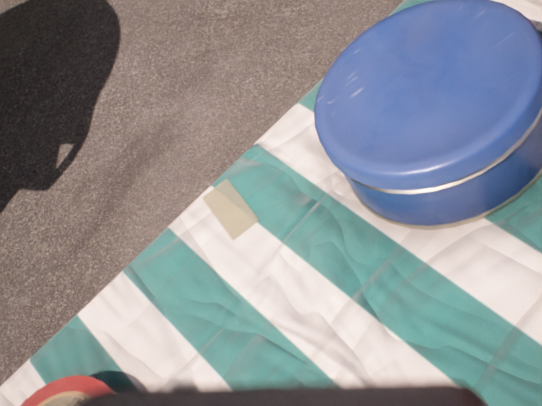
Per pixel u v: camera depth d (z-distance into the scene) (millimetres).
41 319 1828
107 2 2424
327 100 636
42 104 2273
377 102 616
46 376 682
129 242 1850
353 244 632
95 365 668
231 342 627
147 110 2078
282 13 2076
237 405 67
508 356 535
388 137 593
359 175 590
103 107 2157
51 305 1839
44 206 2034
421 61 621
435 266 593
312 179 684
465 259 586
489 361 538
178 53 2156
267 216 681
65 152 2117
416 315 578
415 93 606
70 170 2070
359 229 637
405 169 569
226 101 1979
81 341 688
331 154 607
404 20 652
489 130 559
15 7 2621
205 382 617
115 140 2064
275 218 677
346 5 1996
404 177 570
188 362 633
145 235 1842
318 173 685
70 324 703
